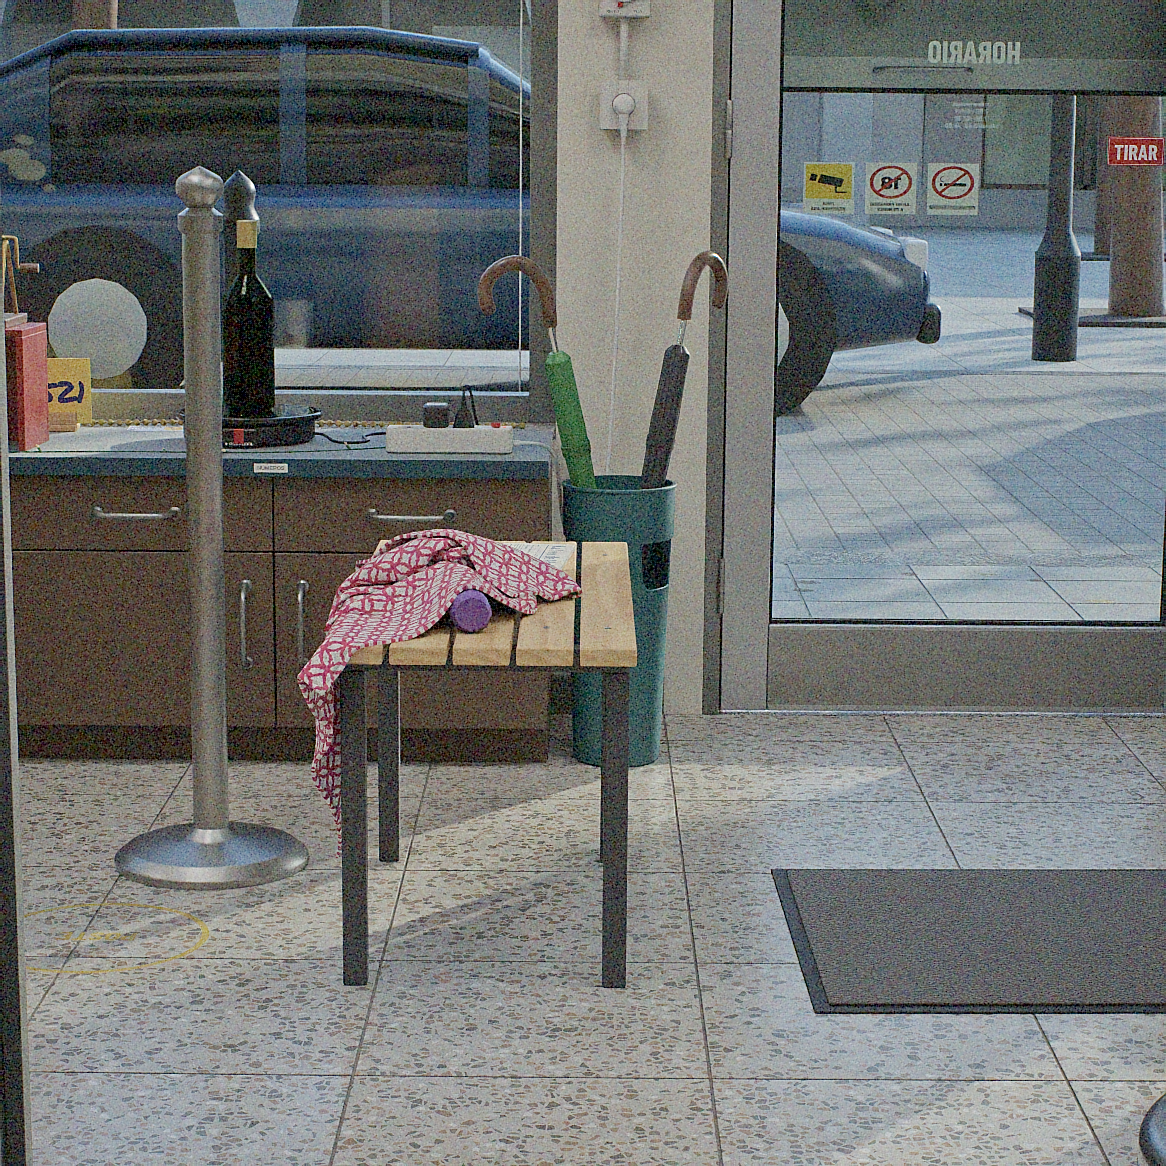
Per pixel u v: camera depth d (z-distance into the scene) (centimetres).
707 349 446.0
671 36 436.3
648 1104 272.8
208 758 356.9
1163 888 350.8
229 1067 282.5
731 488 450.5
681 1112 270.6
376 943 326.5
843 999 304.6
